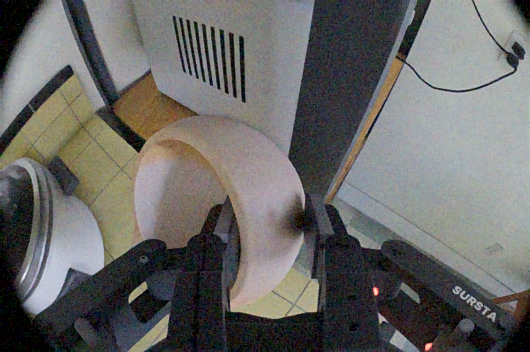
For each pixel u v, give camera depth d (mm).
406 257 73
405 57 599
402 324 68
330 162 160
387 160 987
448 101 640
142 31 332
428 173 891
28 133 290
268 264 107
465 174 769
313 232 97
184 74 358
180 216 179
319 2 86
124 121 432
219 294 55
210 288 57
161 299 78
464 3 401
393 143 906
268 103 301
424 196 989
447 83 603
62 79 313
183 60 332
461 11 423
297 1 182
